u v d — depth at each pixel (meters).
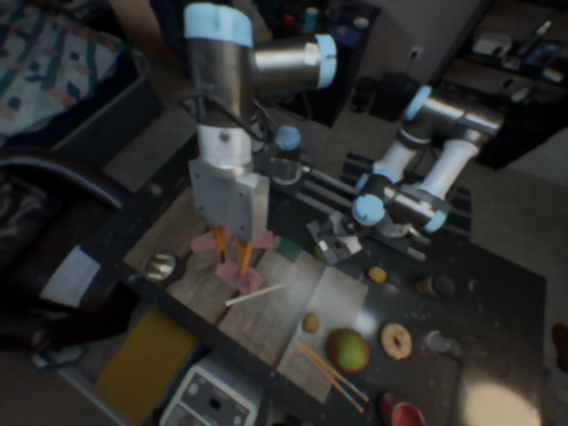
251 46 0.203
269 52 0.263
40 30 1.605
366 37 1.660
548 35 1.350
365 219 0.416
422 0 1.485
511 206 1.729
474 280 0.710
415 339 0.638
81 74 1.426
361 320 0.659
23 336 0.820
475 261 0.737
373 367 0.609
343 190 0.855
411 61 1.802
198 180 0.291
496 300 0.684
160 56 2.376
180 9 1.219
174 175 0.883
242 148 0.240
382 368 0.608
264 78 0.274
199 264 0.727
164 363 0.964
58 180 1.231
